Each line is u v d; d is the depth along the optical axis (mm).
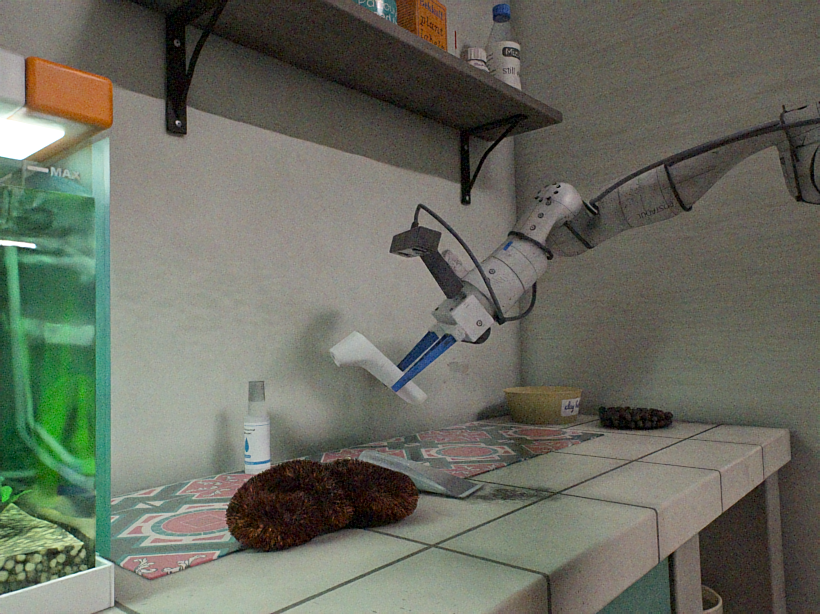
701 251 1125
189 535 528
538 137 1343
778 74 1053
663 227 1169
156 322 746
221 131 826
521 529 525
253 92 868
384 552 478
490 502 612
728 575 1003
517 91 1072
